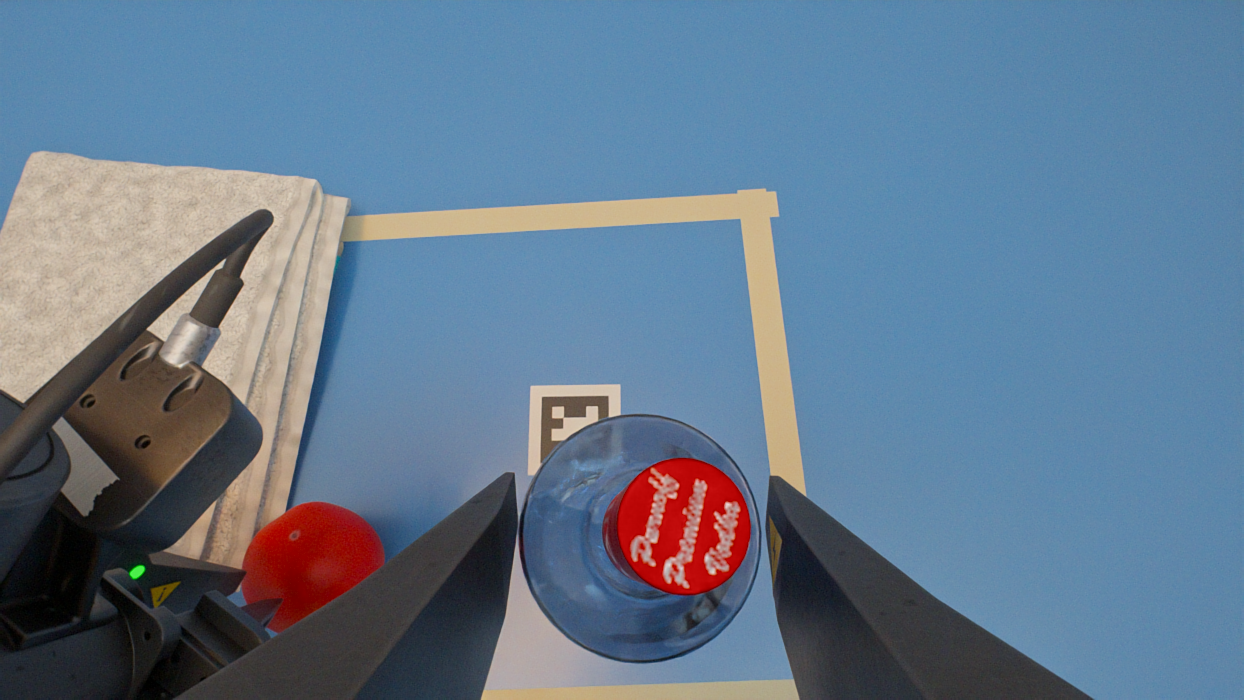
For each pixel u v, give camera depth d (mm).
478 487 414
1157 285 440
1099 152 470
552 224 467
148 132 500
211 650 235
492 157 484
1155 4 506
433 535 102
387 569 94
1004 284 443
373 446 424
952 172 469
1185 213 454
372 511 412
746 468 413
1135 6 506
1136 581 387
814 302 444
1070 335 431
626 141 485
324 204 444
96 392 203
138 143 498
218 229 426
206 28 528
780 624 113
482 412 429
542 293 452
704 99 494
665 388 429
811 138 481
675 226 463
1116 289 440
